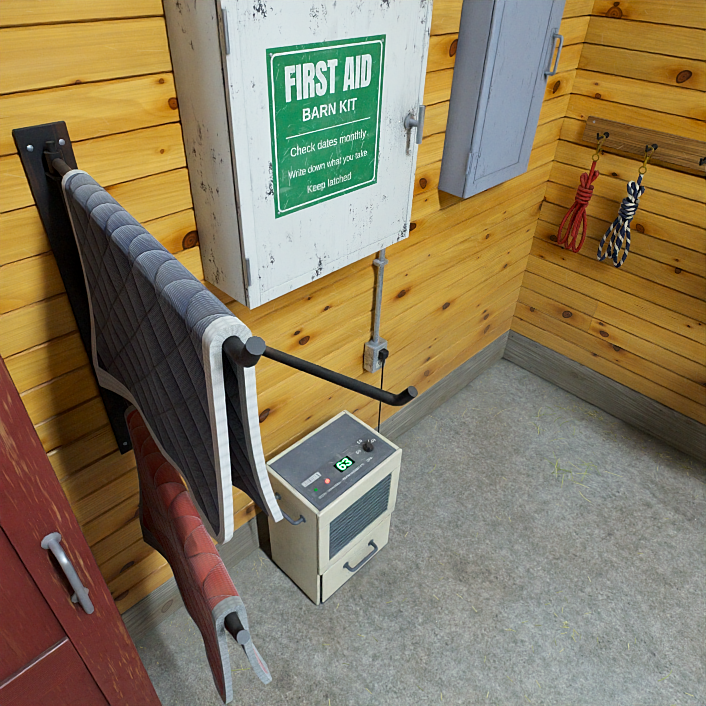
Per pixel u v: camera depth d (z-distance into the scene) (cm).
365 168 121.3
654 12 182.1
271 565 193.2
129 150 99.4
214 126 96.3
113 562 146.1
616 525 211.4
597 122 206.8
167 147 104.3
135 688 89.2
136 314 67.7
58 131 88.5
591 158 216.2
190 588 91.6
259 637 173.5
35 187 89.8
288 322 153.0
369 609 181.9
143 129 99.9
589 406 264.6
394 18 107.6
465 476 227.9
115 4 87.1
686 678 168.3
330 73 102.4
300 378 169.0
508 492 222.1
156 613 170.9
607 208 220.1
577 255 237.5
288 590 186.1
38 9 80.3
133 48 92.0
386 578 190.8
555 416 258.2
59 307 103.3
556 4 157.4
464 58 150.8
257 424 61.4
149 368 72.7
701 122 185.9
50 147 86.2
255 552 196.9
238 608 77.4
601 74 201.1
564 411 261.2
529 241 247.4
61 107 88.3
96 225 70.0
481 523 210.0
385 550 199.4
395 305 189.7
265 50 90.7
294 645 172.0
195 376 57.1
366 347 185.7
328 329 168.0
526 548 202.1
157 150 103.1
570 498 220.8
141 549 151.9
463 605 184.2
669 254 211.0
